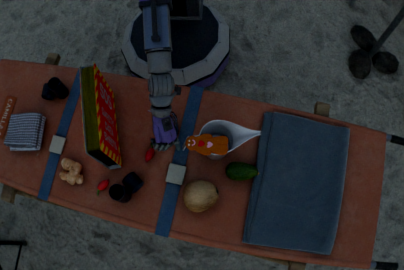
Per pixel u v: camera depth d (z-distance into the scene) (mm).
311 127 1185
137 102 1247
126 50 1672
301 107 1794
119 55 1909
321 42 1916
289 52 1894
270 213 1104
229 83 1840
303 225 1089
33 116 1173
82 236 1616
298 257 1069
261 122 1215
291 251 1079
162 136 998
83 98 994
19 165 1185
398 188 1647
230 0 2012
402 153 1705
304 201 1113
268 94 1818
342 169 1121
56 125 1234
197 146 1051
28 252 1585
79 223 1636
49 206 1661
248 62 1877
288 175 1141
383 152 1172
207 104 1237
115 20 1987
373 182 1145
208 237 1101
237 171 1104
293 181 1134
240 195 1147
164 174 1173
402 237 1564
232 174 1110
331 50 1899
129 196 1122
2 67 1319
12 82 1296
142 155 1192
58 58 1373
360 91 1819
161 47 897
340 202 1088
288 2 2007
